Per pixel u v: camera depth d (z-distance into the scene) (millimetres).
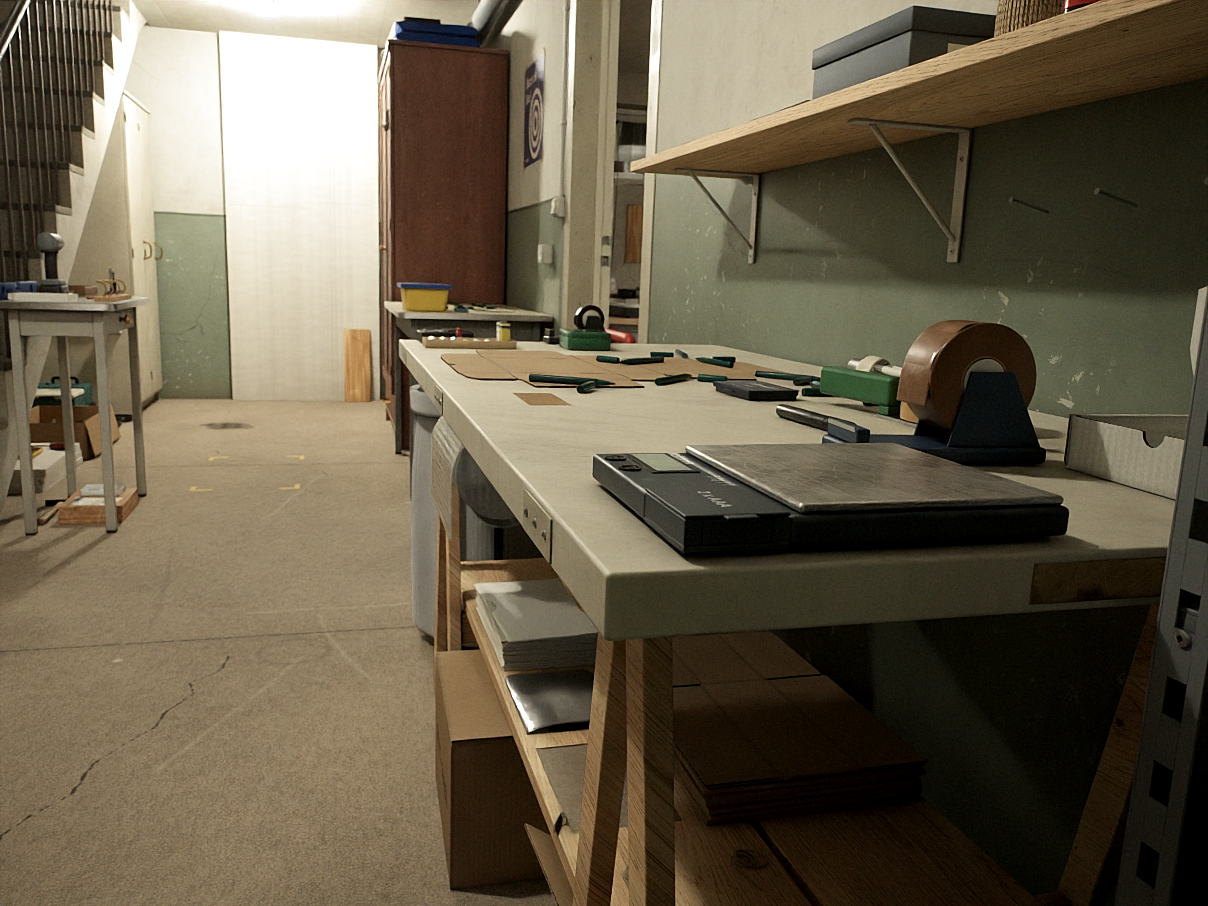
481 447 886
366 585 2807
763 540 516
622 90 6797
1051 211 1189
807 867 1024
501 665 1502
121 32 5121
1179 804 527
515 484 720
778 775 1111
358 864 1497
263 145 6192
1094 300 1124
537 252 4175
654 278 2661
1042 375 1208
